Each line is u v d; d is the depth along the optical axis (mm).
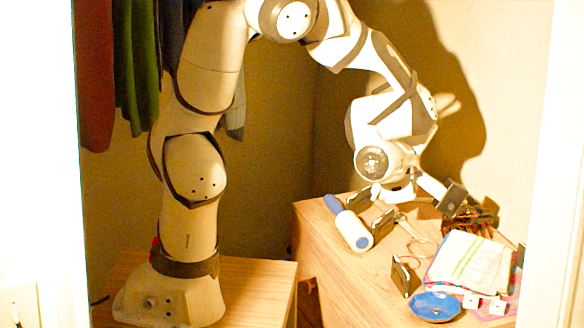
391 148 2383
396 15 3036
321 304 2729
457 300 2393
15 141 1524
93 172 3421
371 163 2366
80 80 2720
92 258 3537
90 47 2697
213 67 2128
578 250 1988
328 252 2643
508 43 2567
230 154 3574
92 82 2734
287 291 2461
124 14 2676
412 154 2497
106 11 2655
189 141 2185
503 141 2650
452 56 2804
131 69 2747
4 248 1581
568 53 1905
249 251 3746
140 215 3540
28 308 1627
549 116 1985
